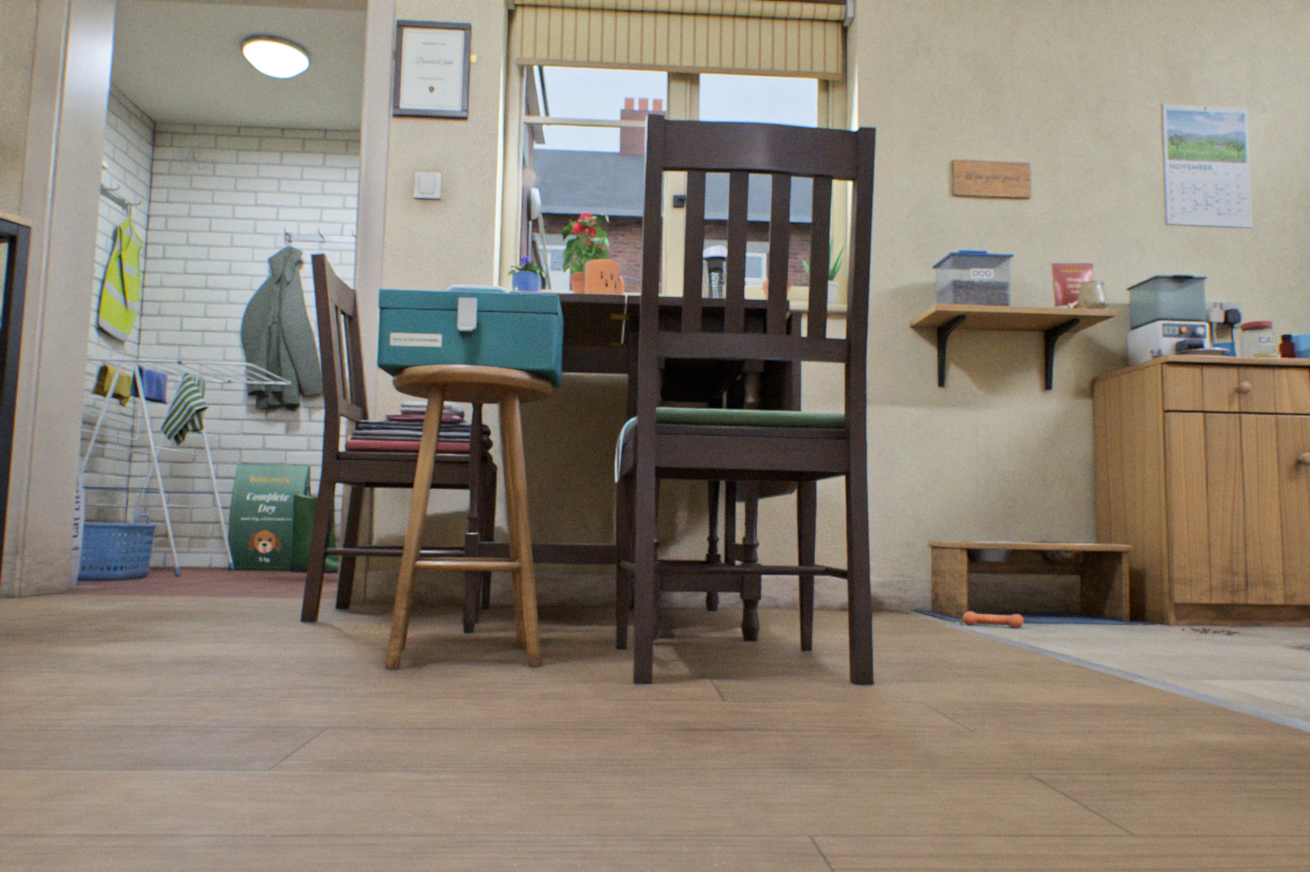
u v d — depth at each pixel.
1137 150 3.078
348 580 2.585
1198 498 2.556
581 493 2.862
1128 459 2.756
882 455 2.928
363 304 2.860
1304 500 2.573
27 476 2.761
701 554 2.865
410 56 2.956
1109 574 2.677
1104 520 2.880
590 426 2.883
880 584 2.873
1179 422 2.574
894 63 3.058
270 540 4.448
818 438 1.560
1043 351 2.992
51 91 2.871
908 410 2.947
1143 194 3.064
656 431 1.534
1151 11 3.130
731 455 1.513
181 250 4.706
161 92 4.419
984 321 2.867
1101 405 2.914
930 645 1.991
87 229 3.035
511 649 1.800
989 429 2.957
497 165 2.946
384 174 2.900
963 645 2.002
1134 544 2.714
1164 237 3.054
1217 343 2.881
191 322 4.674
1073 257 3.029
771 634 2.143
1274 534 2.558
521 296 1.644
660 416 1.547
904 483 2.924
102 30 3.095
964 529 2.921
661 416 1.548
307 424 4.659
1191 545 2.542
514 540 1.799
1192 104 3.106
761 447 1.518
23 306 1.971
